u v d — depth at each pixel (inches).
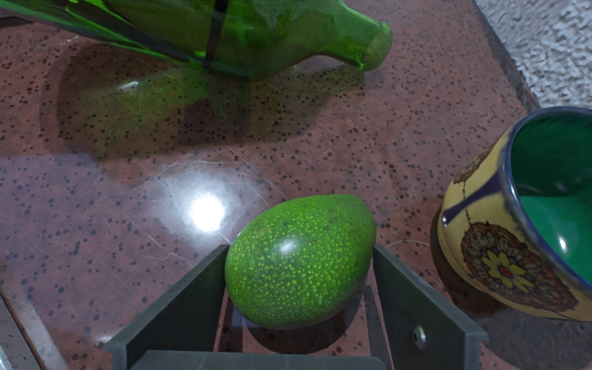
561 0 8.44
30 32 8.70
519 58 9.83
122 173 6.97
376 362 2.22
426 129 8.33
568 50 8.37
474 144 8.24
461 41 10.19
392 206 7.18
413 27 10.31
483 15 11.10
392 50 9.69
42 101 7.67
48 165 6.90
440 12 10.83
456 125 8.49
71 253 6.09
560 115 5.22
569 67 8.38
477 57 9.89
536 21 9.18
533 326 6.22
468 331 2.26
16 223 6.26
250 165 7.35
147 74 8.37
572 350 6.07
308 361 2.24
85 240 6.22
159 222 6.53
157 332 2.60
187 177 7.06
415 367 3.23
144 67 8.47
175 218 6.60
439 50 9.89
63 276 5.88
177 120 7.76
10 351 4.85
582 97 8.12
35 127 7.31
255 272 4.12
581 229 6.25
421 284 3.25
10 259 5.94
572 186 6.27
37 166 6.87
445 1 11.17
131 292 5.86
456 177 6.14
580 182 6.12
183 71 8.53
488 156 5.04
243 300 4.29
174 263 6.17
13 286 5.73
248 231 4.61
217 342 5.60
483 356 5.88
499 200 4.49
